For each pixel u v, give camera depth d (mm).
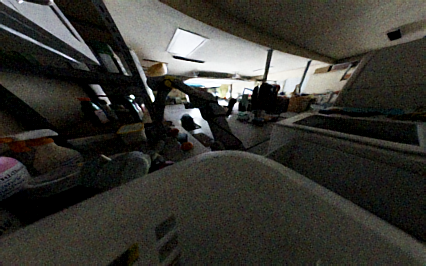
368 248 101
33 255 104
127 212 126
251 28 2192
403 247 92
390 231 98
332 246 116
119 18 2060
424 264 88
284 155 661
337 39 3206
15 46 421
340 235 110
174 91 7979
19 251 100
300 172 712
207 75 7913
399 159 473
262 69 6085
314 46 3455
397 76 1215
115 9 1890
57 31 337
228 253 202
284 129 745
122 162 245
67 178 306
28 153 526
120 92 1407
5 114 548
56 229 105
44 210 315
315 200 117
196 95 324
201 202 177
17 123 563
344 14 2243
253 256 188
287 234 147
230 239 198
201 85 10514
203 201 178
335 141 570
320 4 1912
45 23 307
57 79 893
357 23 2612
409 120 878
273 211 156
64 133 667
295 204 132
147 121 870
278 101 3087
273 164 153
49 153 412
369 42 3830
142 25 2168
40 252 105
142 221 136
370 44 4030
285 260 156
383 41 3961
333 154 570
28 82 707
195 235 181
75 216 109
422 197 462
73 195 329
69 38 384
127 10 1876
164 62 4408
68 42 356
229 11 1813
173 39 2560
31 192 295
